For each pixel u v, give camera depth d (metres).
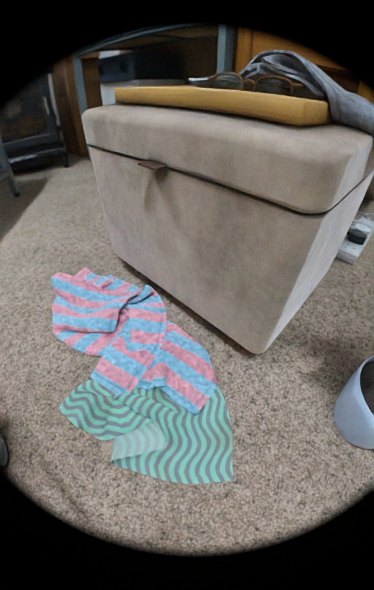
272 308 0.313
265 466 0.316
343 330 0.496
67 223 0.802
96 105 1.319
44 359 0.429
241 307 0.354
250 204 0.252
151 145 0.301
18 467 0.292
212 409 0.375
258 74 0.245
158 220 0.387
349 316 0.525
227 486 0.298
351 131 0.225
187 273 0.409
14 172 1.270
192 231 0.342
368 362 0.331
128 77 0.943
